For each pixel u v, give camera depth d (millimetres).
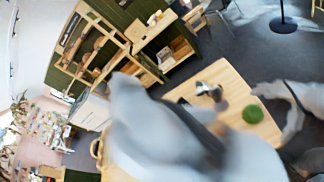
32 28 2174
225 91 421
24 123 3624
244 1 1732
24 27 1890
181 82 1770
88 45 1738
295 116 160
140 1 1435
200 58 1701
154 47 2008
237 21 1620
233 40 1501
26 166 2857
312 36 738
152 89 2183
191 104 494
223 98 409
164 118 64
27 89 3581
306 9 838
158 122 59
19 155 2810
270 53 1060
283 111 767
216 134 63
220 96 376
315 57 678
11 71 2331
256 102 329
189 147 51
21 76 3033
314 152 221
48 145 4189
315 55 682
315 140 482
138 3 1451
